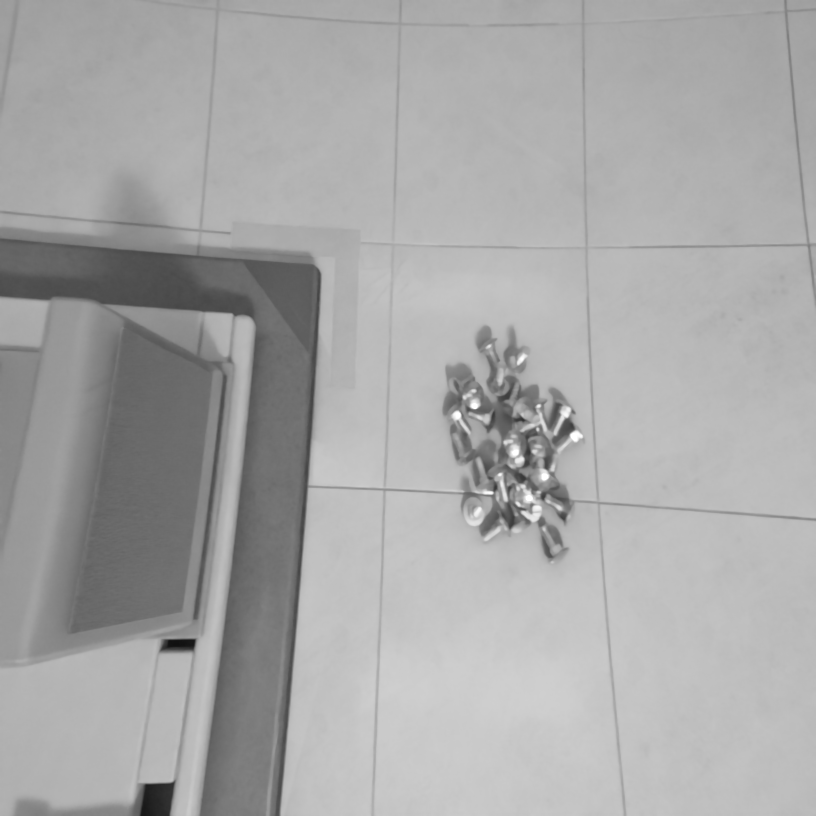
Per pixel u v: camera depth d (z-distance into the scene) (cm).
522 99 73.0
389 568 60.1
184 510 47.9
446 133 72.2
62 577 38.1
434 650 58.3
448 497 61.7
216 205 70.0
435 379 64.9
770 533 60.8
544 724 56.8
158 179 70.8
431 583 59.7
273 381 61.8
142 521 43.4
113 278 64.6
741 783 55.9
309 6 76.2
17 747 50.3
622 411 63.8
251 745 53.9
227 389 56.1
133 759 49.8
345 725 56.9
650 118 72.0
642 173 70.4
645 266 67.7
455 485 62.0
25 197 70.1
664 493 61.7
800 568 60.1
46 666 51.6
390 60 74.5
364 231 69.2
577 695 57.4
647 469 62.3
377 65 74.4
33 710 50.8
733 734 56.8
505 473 62.3
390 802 55.5
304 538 60.9
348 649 58.4
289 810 55.5
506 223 69.3
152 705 50.8
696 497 61.6
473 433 63.4
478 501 60.8
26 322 58.6
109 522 40.5
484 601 59.3
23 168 70.9
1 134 71.9
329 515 61.4
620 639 58.5
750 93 72.4
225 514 54.2
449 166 71.1
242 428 56.6
